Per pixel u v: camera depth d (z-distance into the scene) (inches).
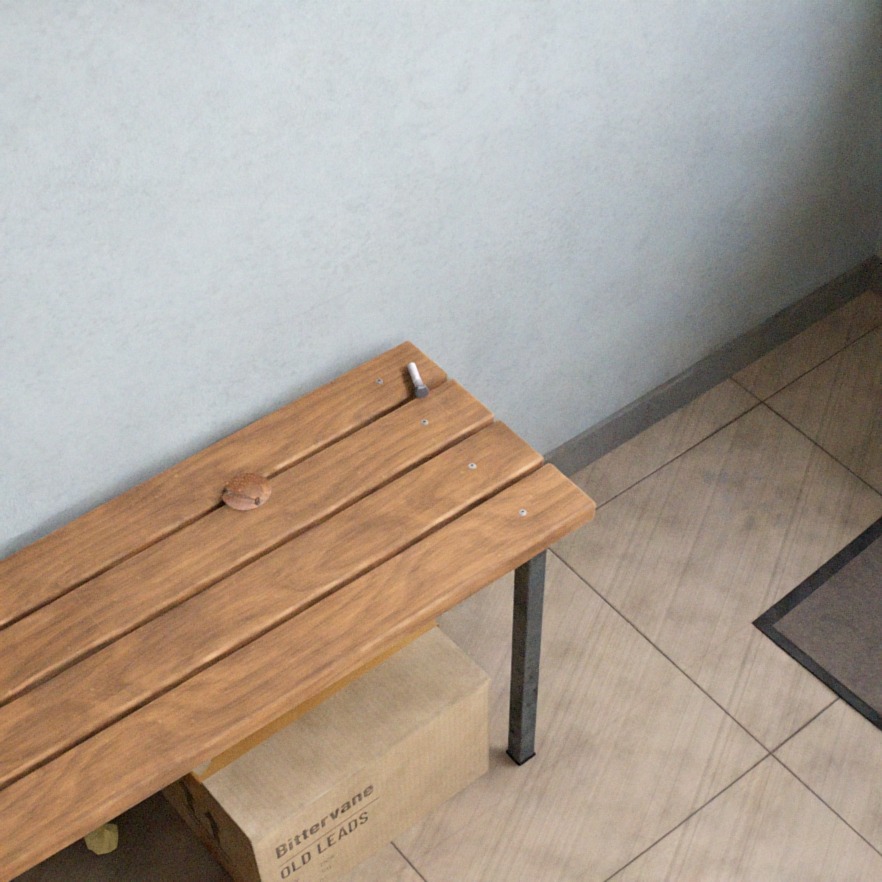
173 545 59.92
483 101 63.66
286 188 59.34
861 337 94.30
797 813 70.45
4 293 53.18
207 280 59.53
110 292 56.56
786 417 89.26
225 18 52.31
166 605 57.95
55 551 59.77
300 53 55.57
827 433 88.28
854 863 68.34
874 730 73.64
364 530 60.36
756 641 77.78
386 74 59.09
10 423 57.05
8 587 58.48
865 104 84.23
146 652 56.24
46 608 57.71
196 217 57.17
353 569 58.98
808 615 78.60
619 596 80.12
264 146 57.25
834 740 73.33
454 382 66.21
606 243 75.70
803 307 92.62
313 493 61.77
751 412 89.65
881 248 95.15
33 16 47.06
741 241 84.08
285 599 57.97
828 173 86.02
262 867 62.82
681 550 82.26
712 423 88.99
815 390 90.85
